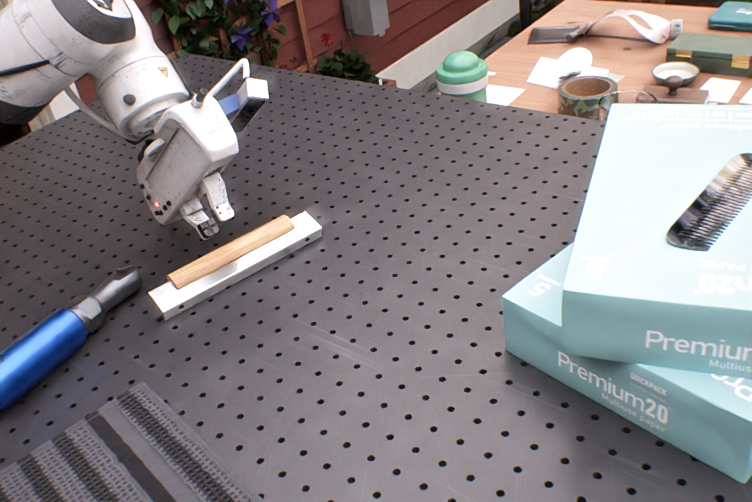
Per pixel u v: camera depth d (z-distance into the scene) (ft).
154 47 2.810
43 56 2.487
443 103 3.685
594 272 1.841
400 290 2.559
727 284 1.728
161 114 2.794
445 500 1.859
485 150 3.238
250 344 2.463
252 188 3.315
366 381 2.236
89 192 3.552
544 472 1.876
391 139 3.469
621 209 2.034
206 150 2.524
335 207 3.067
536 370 2.157
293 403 2.214
